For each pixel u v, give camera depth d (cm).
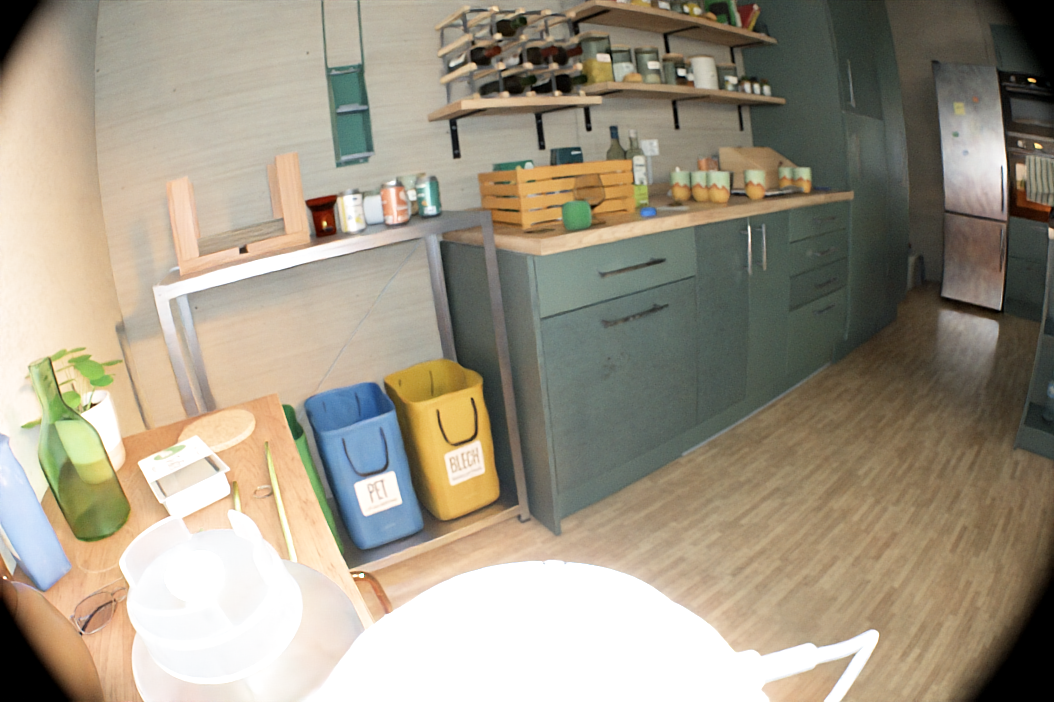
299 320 162.4
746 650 103.0
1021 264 245.3
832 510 145.0
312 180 155.1
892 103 238.0
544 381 144.1
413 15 157.6
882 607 100.6
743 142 254.7
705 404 183.9
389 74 159.3
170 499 46.4
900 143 249.8
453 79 161.8
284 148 147.8
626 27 201.0
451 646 5.4
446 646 5.5
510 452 173.1
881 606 101.1
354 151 159.5
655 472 186.5
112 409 58.0
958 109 255.2
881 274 253.0
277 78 140.6
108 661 25.9
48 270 71.3
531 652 5.1
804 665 8.7
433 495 157.7
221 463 52.9
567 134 199.2
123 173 121.0
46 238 71.2
